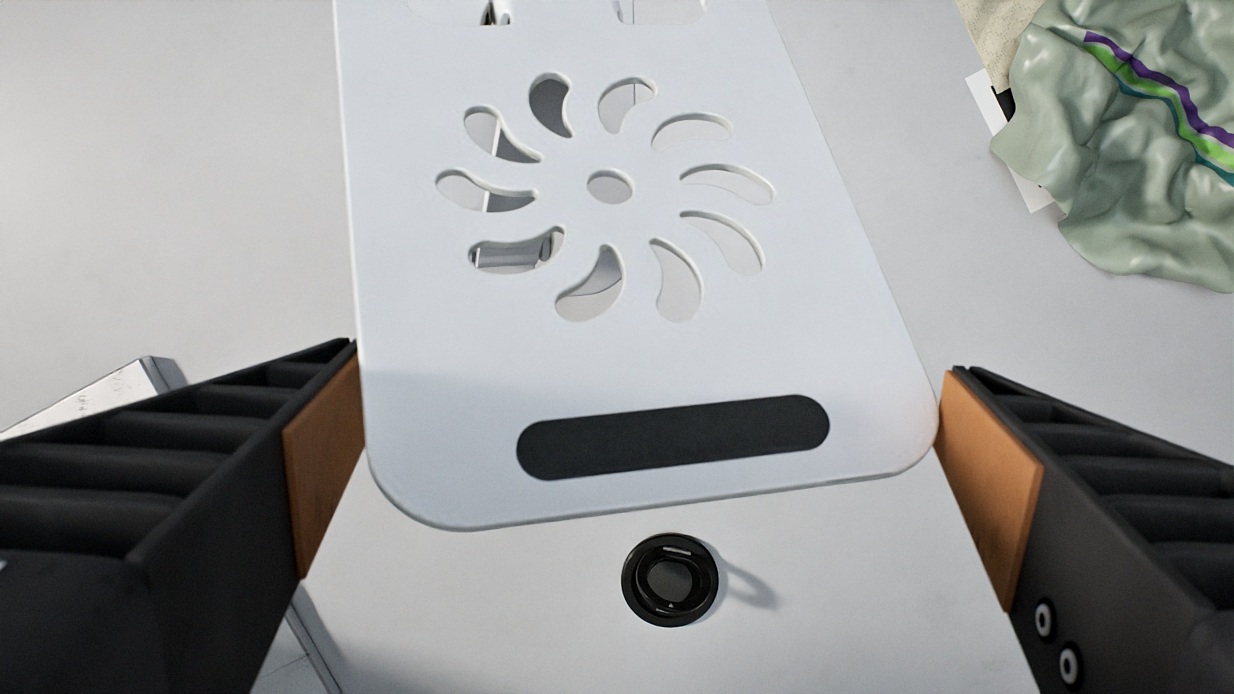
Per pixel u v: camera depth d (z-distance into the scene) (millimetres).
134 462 101
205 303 575
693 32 185
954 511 583
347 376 134
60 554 81
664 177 163
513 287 146
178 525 87
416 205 151
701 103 174
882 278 158
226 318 576
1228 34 514
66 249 572
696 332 146
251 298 574
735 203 162
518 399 135
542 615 595
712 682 599
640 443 133
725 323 148
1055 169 505
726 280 153
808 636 594
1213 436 574
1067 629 103
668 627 590
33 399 584
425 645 599
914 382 148
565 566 591
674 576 585
